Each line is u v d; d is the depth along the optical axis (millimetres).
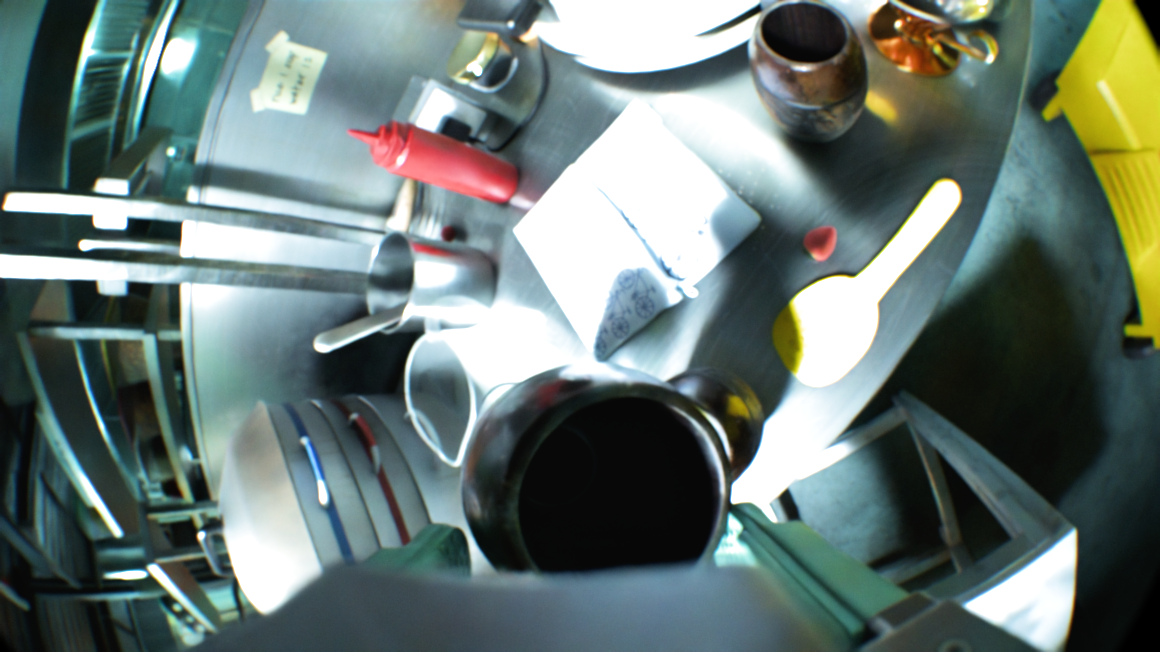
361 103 471
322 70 393
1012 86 109
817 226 244
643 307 314
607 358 342
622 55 274
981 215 155
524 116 434
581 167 363
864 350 215
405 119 389
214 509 617
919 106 178
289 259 547
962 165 161
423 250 369
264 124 383
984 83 130
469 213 488
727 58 280
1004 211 498
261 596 286
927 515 606
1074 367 326
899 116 191
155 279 235
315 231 500
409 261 453
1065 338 358
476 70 412
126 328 382
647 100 332
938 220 175
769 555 60
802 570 51
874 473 733
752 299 276
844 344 225
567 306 363
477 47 398
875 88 201
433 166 341
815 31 168
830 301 234
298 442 396
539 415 88
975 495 515
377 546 374
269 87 353
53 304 269
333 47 380
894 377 727
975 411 560
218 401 569
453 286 392
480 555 493
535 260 388
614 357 351
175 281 257
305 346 676
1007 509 150
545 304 402
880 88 198
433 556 77
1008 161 464
